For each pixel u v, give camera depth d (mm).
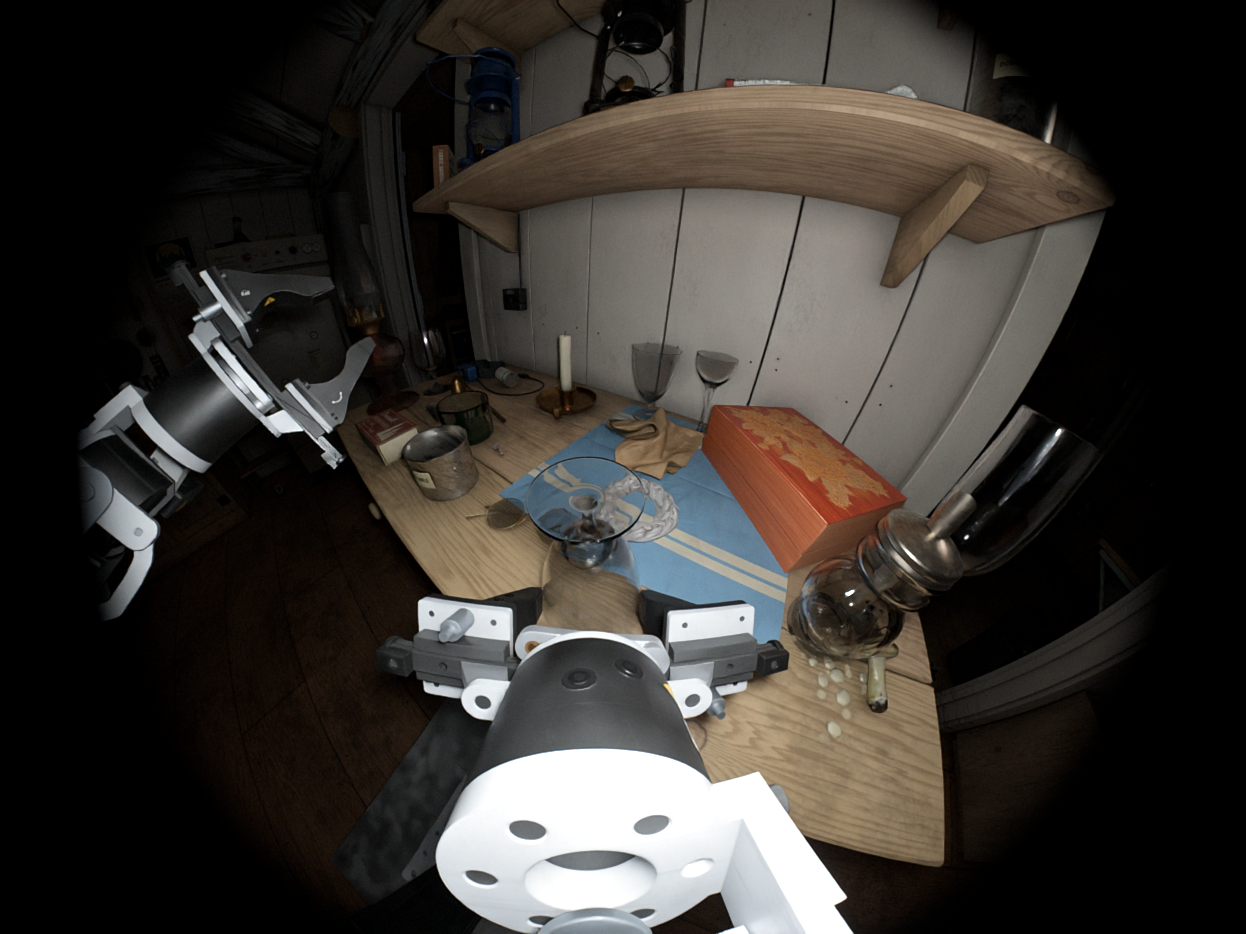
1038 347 141
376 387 1740
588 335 519
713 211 298
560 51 216
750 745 116
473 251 535
